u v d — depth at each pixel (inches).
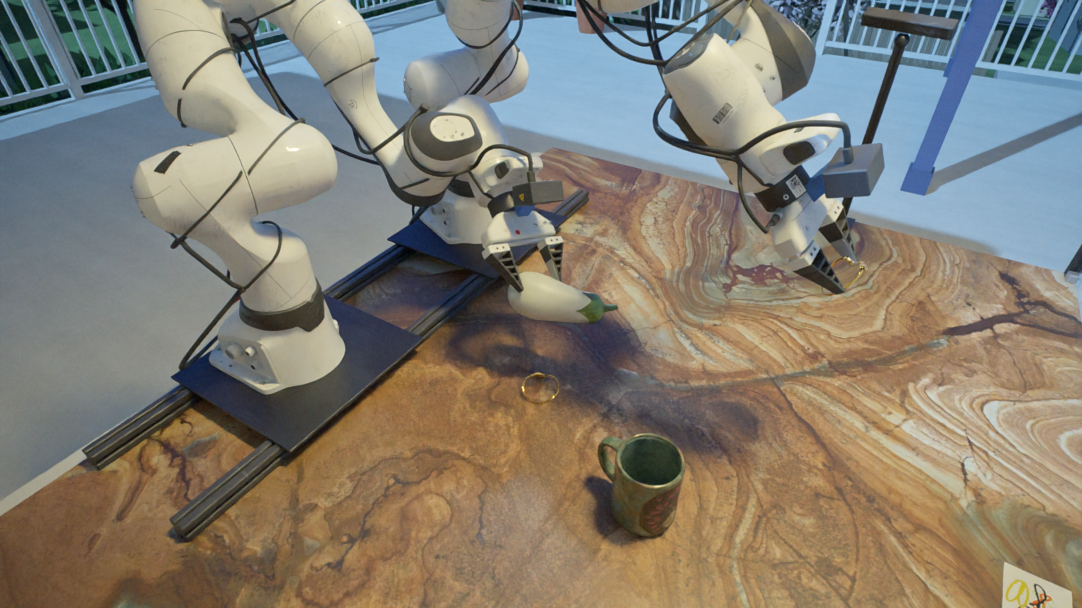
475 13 39.41
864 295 48.25
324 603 28.75
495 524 32.07
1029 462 35.24
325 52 35.97
